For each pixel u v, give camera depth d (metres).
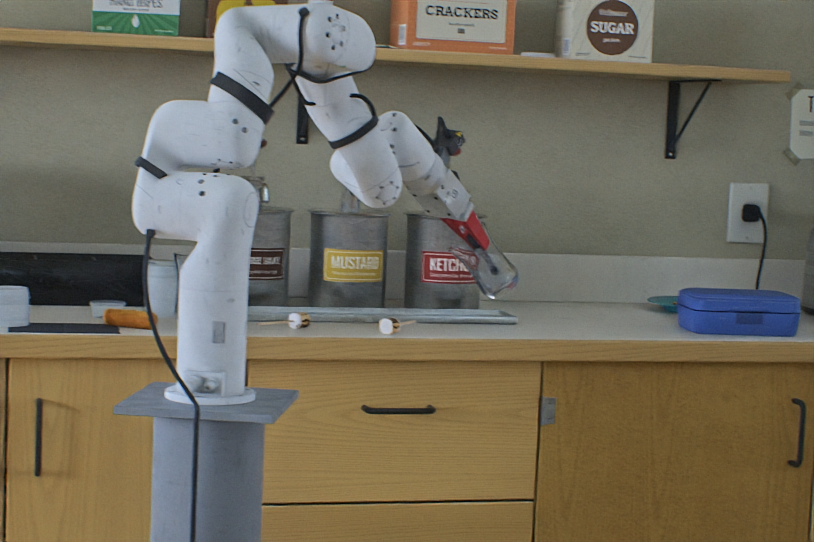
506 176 3.414
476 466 2.847
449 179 2.748
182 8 3.212
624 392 2.903
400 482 2.816
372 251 3.082
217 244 2.229
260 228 3.018
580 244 3.470
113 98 3.197
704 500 2.963
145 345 2.648
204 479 2.231
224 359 2.252
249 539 2.275
